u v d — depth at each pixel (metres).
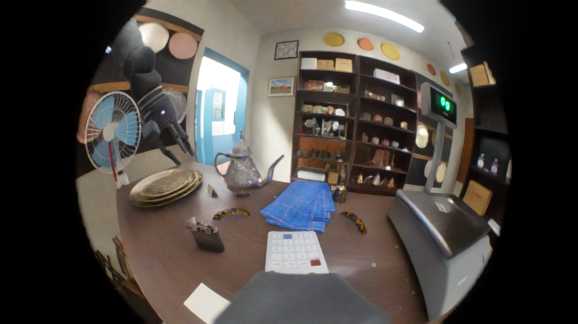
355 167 1.727
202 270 0.118
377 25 0.763
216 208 0.290
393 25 0.592
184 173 0.427
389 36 0.874
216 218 0.245
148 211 0.175
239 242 0.202
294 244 0.202
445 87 0.781
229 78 2.867
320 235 0.242
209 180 0.441
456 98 0.698
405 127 1.219
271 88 1.738
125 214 0.105
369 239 0.217
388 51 1.052
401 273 0.109
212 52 0.857
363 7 0.510
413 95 1.062
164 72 0.454
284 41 1.449
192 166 0.565
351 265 0.160
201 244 0.155
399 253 0.156
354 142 1.461
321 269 0.146
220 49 0.915
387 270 0.128
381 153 1.557
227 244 0.190
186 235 0.174
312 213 0.283
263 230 0.246
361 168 1.705
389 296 0.075
